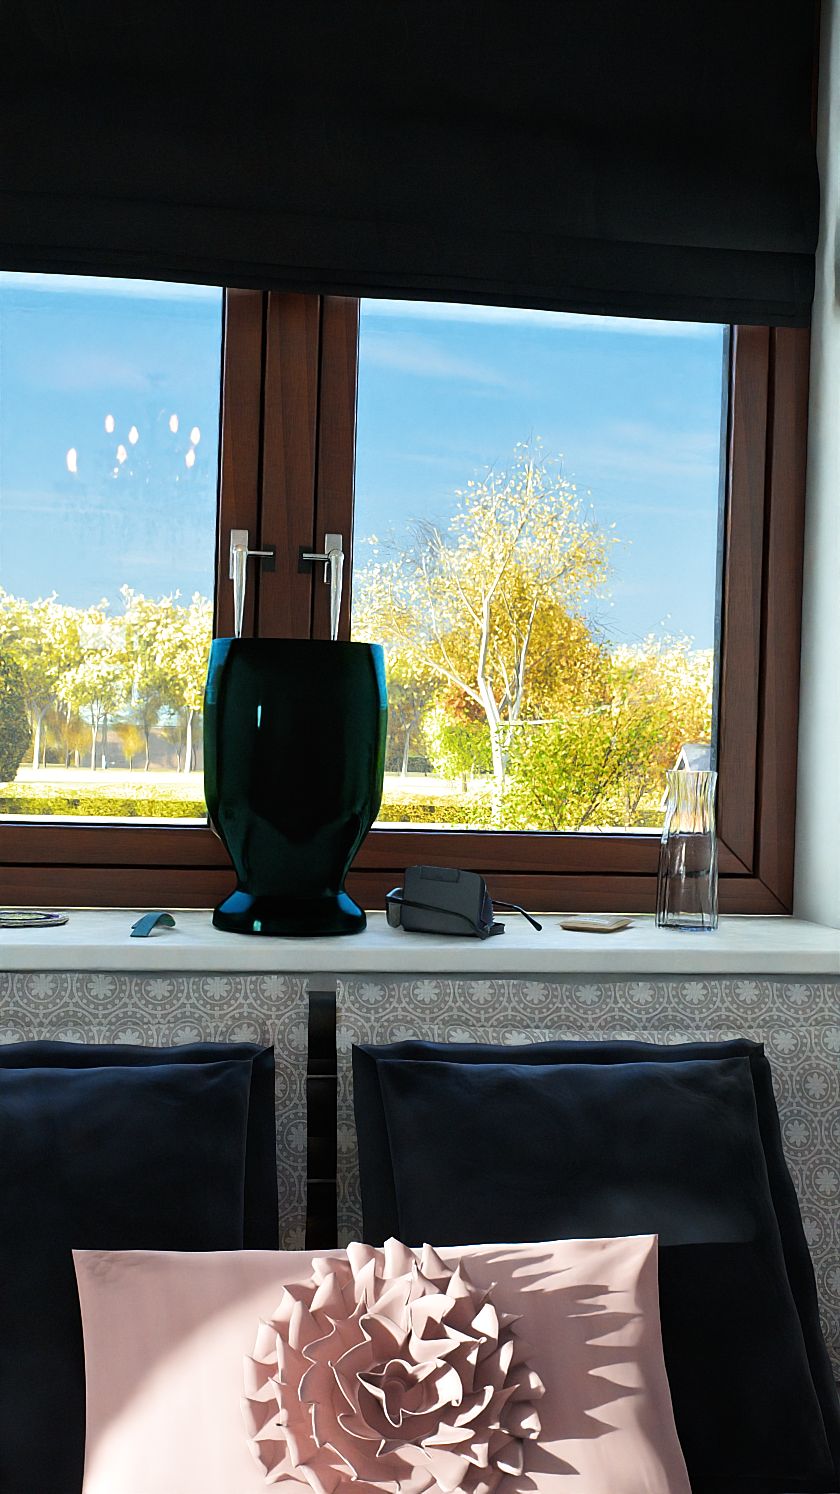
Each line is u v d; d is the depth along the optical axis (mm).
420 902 2142
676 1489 1431
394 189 2287
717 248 2375
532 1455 1401
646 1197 1664
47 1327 1495
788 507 2483
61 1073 1693
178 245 2247
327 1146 1925
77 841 2325
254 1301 1459
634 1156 1693
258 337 2360
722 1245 1644
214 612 2369
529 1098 1732
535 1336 1473
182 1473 1365
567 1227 1629
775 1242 1687
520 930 2202
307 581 2364
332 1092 1927
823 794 2402
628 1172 1680
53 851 2320
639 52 2385
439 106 2324
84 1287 1481
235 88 2275
